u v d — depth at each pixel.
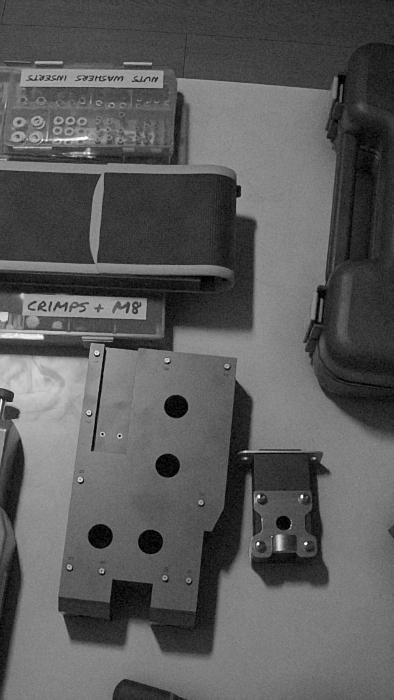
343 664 0.940
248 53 2.259
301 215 1.098
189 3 2.306
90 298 1.015
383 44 1.052
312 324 0.976
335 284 0.961
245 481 0.999
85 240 1.004
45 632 0.946
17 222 1.008
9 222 1.007
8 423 0.958
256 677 0.935
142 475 0.940
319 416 1.023
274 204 1.102
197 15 2.294
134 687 0.903
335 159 1.122
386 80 1.033
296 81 2.236
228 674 0.935
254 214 1.097
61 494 0.992
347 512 0.990
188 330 1.051
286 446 1.012
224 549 0.976
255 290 1.068
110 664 0.937
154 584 0.906
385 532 0.984
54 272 0.988
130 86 1.073
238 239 1.087
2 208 1.012
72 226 1.009
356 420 1.022
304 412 1.024
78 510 0.928
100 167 1.027
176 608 0.899
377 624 0.953
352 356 0.934
